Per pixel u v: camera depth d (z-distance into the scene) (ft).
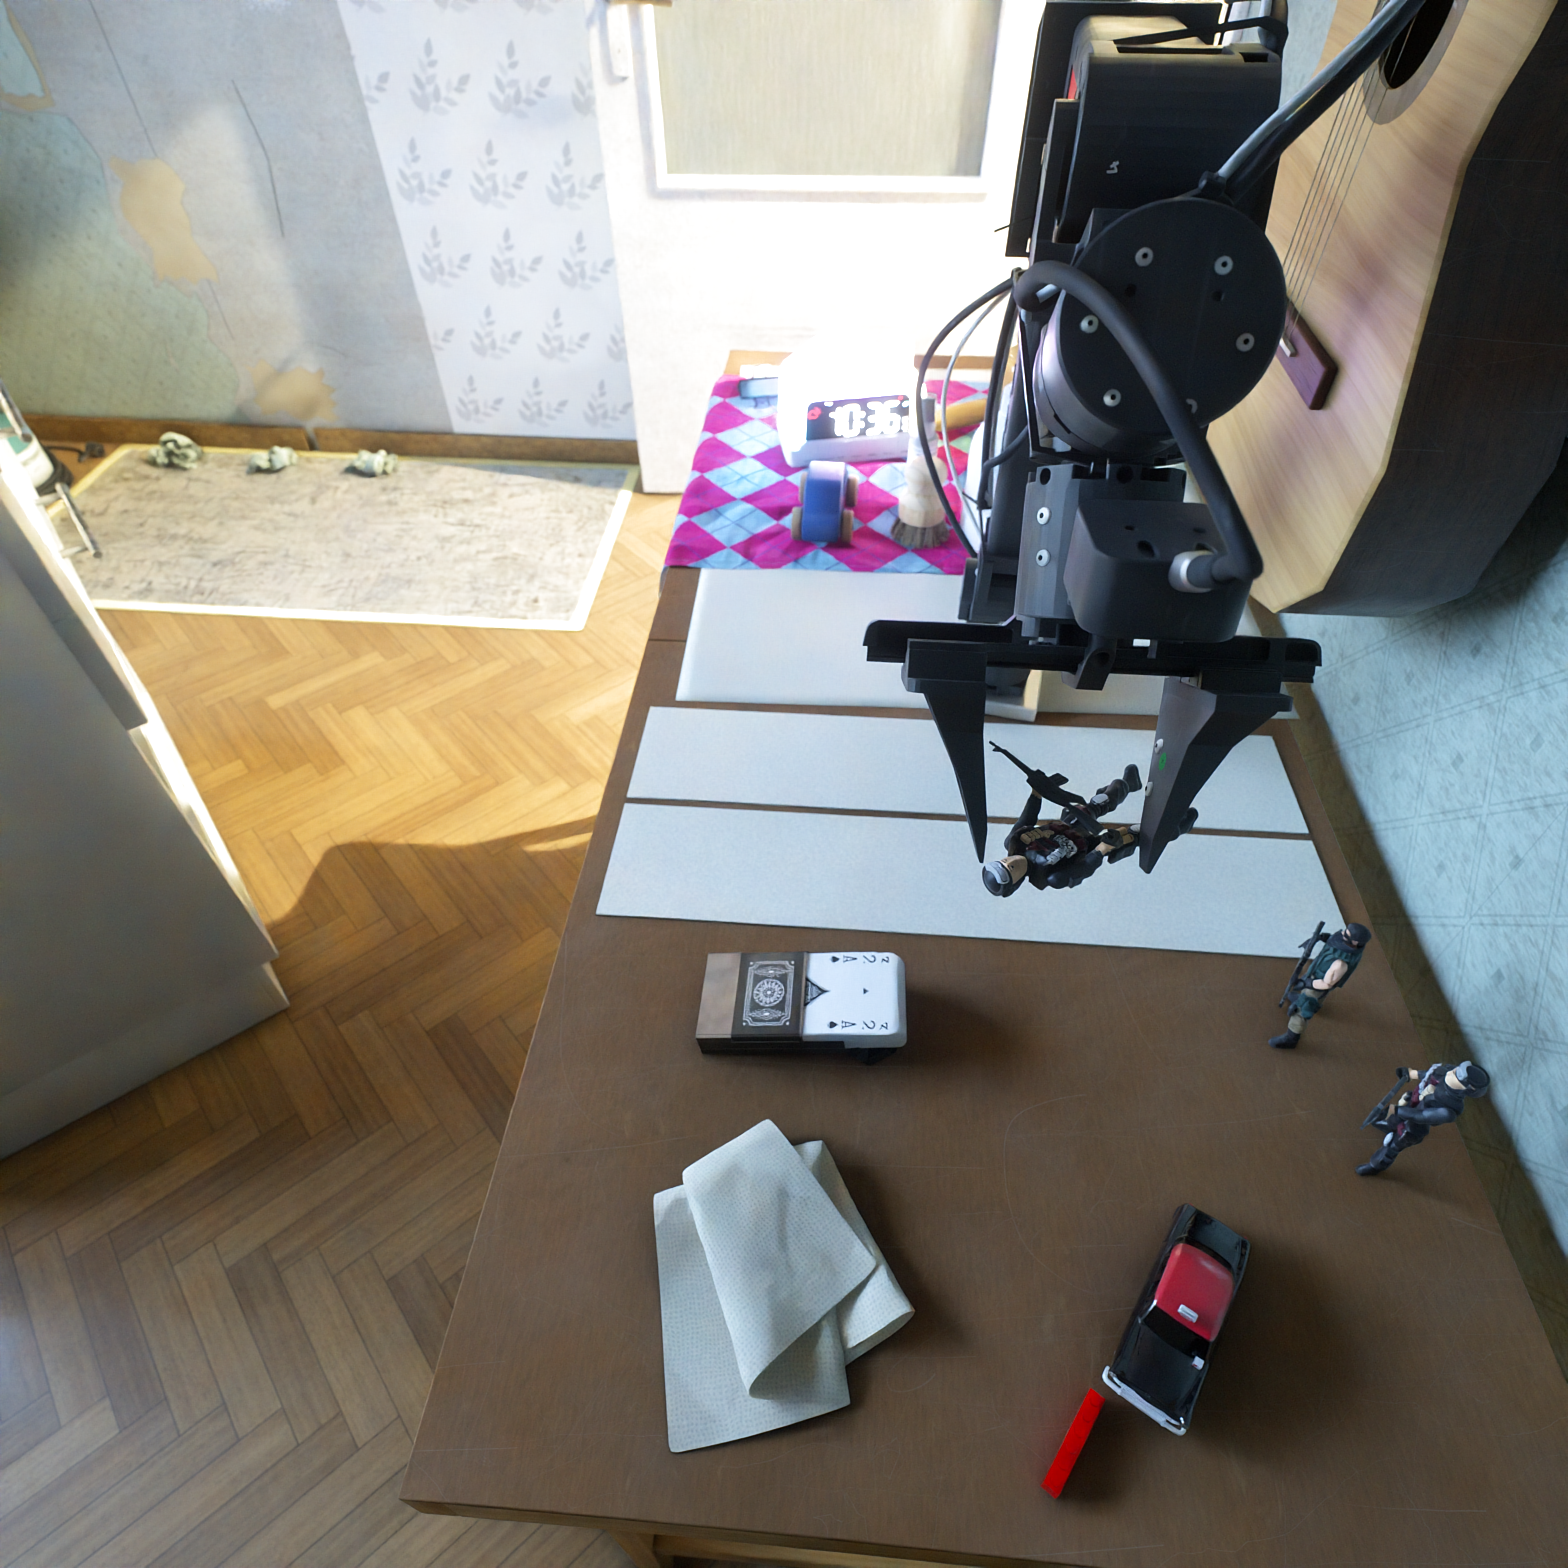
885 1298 1.664
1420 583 1.967
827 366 3.448
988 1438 1.564
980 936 2.218
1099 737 2.668
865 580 3.196
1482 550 1.901
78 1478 3.739
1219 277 0.902
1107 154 1.061
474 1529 3.612
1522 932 1.954
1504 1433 1.573
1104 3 1.620
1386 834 2.445
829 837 2.425
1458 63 1.646
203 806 5.491
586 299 8.050
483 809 6.065
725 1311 1.644
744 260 7.264
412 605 7.543
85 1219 4.385
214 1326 4.081
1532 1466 1.544
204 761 6.372
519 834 5.922
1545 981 1.887
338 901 5.581
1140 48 1.151
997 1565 1.527
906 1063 2.008
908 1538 1.479
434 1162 4.538
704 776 2.574
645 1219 1.797
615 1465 1.543
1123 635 0.952
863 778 2.566
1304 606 2.141
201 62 7.123
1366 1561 1.464
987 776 2.568
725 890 2.312
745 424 3.943
